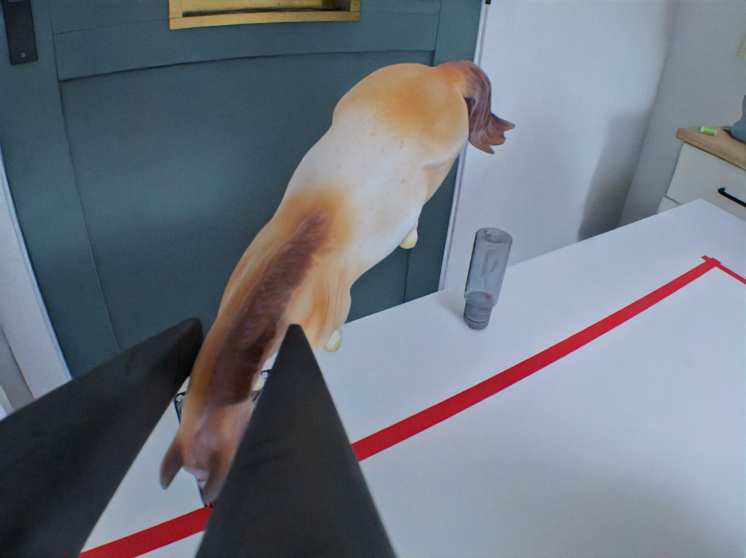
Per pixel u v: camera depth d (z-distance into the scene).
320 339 0.181
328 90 0.921
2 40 0.571
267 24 0.785
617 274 0.616
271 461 0.077
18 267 0.744
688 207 0.838
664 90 1.456
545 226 1.511
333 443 0.084
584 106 1.321
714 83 1.303
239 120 0.860
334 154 0.178
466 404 0.418
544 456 0.377
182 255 0.937
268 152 0.924
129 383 0.100
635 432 0.401
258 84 0.843
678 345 0.504
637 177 1.637
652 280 0.612
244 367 0.126
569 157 1.401
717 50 1.260
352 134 0.178
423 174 0.185
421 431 0.391
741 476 0.360
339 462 0.079
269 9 0.824
